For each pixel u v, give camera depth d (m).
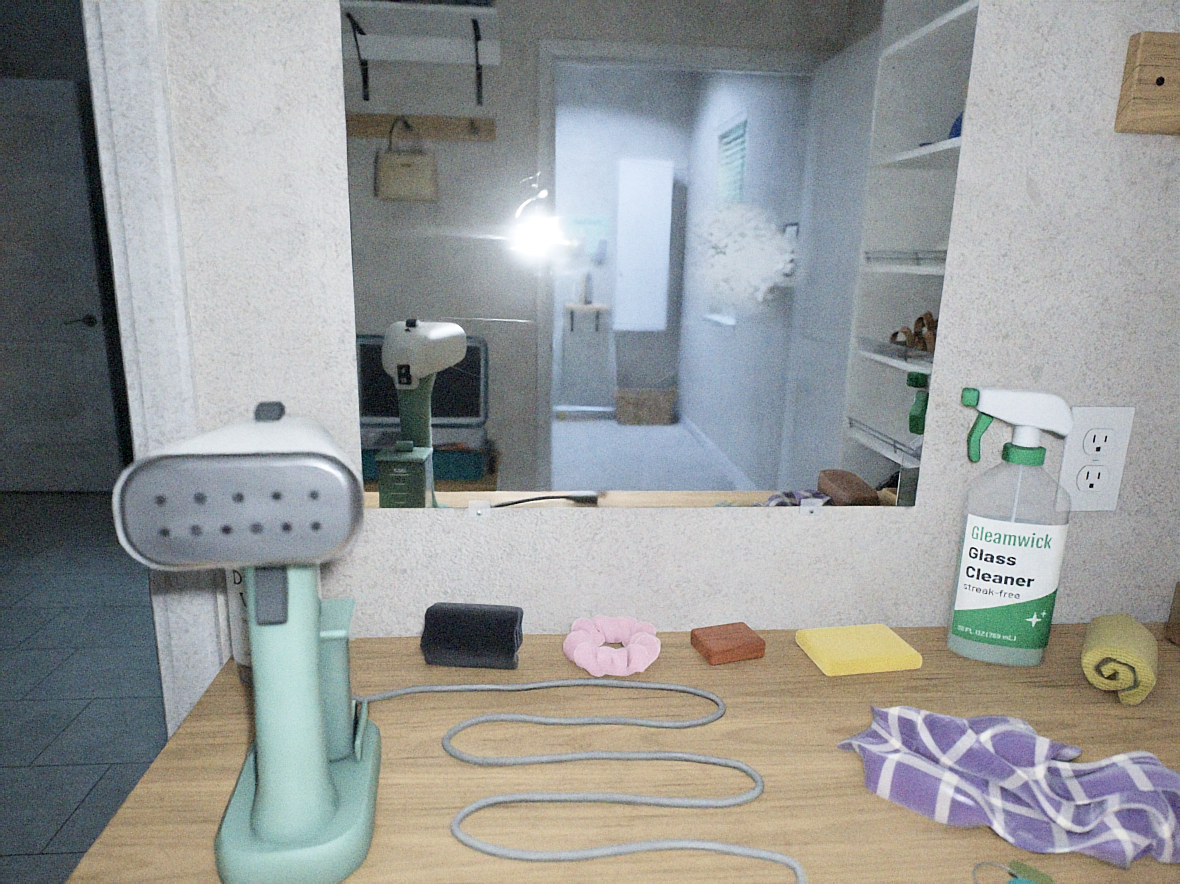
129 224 0.657
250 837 0.459
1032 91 0.710
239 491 0.363
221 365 0.705
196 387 0.706
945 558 0.815
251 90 0.654
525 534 0.768
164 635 0.750
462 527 0.761
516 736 0.610
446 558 0.767
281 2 0.641
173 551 0.363
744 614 0.810
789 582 0.806
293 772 0.456
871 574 0.812
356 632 0.777
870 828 0.520
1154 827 0.491
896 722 0.599
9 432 3.954
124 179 0.648
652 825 0.518
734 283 0.721
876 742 0.608
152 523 0.358
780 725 0.633
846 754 0.598
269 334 0.702
